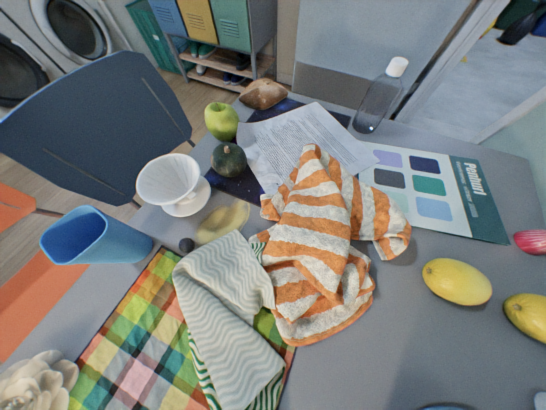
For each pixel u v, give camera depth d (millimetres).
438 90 1718
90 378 210
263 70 1460
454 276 217
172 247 282
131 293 251
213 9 1093
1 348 441
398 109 1514
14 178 1213
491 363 221
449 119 1530
